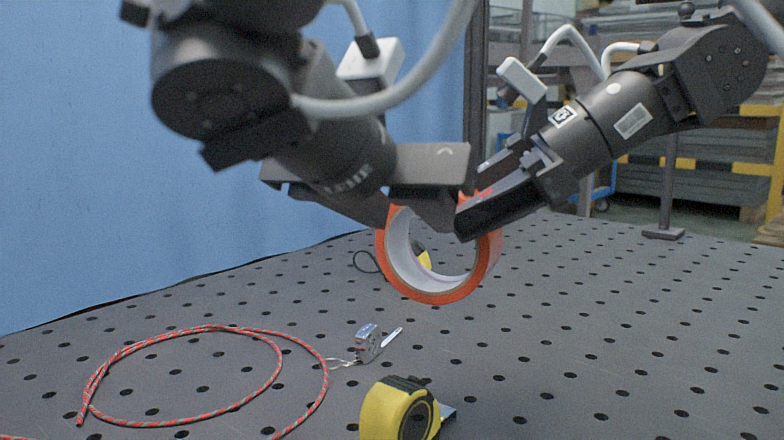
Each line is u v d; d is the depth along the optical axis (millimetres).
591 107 432
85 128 729
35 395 554
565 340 655
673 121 431
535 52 2357
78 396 551
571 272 878
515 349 635
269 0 206
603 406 525
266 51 231
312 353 631
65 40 696
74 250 741
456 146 336
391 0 1093
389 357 620
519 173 427
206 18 222
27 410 529
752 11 233
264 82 232
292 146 275
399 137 1168
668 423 498
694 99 399
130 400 543
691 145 4352
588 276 860
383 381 448
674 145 1025
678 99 410
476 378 576
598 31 4634
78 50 710
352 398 542
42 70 681
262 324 707
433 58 215
